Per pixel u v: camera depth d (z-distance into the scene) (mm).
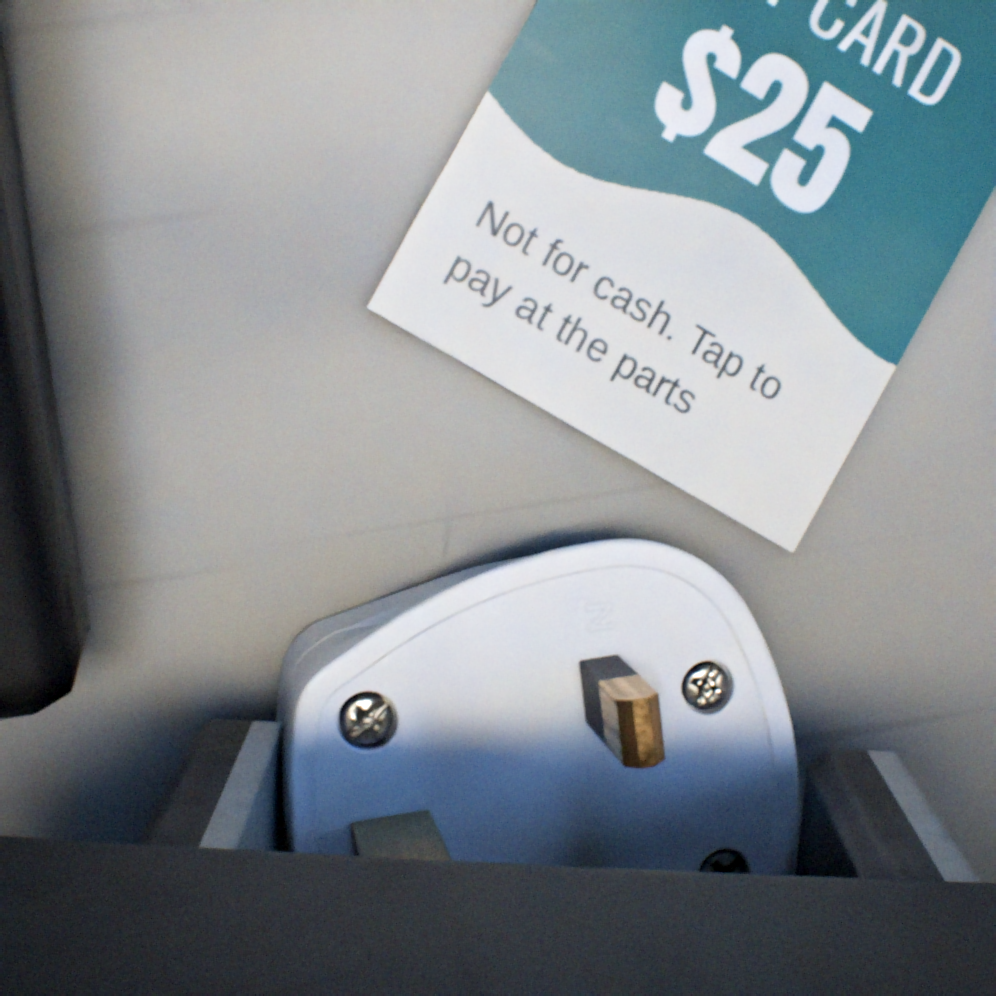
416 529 206
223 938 118
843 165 207
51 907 120
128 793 204
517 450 206
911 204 209
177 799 168
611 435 206
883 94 207
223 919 120
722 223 206
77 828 203
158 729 203
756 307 207
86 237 196
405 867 128
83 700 202
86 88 195
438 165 201
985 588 217
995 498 216
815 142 206
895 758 190
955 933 123
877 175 208
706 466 209
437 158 201
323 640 192
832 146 207
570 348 205
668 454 208
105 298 197
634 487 209
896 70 207
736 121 205
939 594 216
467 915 122
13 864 125
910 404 213
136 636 202
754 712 191
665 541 210
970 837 221
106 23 194
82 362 198
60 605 174
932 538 216
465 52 201
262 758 180
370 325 202
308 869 127
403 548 206
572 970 116
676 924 122
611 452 208
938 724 218
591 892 126
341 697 184
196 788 171
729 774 191
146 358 199
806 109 206
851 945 121
